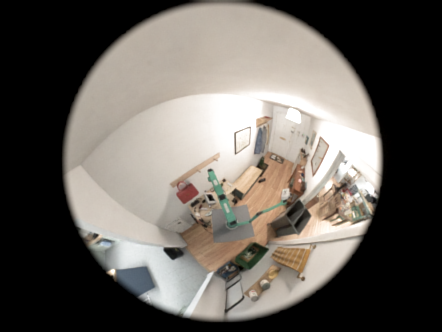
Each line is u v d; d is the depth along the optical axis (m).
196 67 0.128
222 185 1.426
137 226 0.329
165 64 0.053
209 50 0.051
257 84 0.345
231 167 1.691
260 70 0.143
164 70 0.076
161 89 0.198
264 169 2.809
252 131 1.766
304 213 0.692
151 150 0.556
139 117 0.339
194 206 1.147
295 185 1.202
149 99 0.225
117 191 0.250
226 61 0.111
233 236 0.722
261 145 2.101
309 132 1.556
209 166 1.221
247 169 2.298
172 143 0.704
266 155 3.475
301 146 2.225
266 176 2.548
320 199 1.029
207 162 1.135
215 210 1.067
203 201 1.176
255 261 0.516
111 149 0.177
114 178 0.228
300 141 2.182
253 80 0.282
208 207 1.134
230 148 1.414
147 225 0.538
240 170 2.082
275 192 2.002
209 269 0.499
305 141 1.863
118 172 0.274
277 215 1.433
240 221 0.892
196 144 0.919
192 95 0.607
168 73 0.102
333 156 0.284
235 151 1.532
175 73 0.122
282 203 0.555
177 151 0.778
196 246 1.029
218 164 1.353
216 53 0.066
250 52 0.052
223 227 0.846
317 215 0.724
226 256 0.823
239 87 0.496
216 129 1.036
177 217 1.094
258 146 2.041
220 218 0.960
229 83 0.385
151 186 0.641
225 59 0.099
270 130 2.950
